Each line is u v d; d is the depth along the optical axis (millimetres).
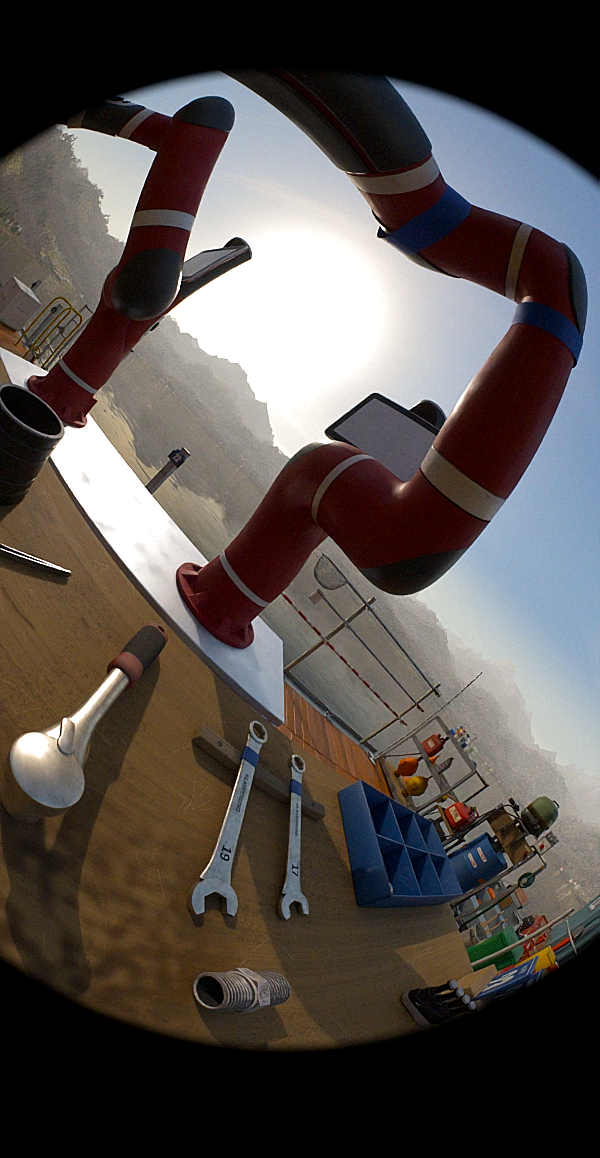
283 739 353
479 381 191
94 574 276
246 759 236
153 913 58
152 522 557
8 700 104
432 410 486
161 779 164
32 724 109
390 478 343
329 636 2537
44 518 244
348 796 309
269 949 61
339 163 59
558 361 119
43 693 133
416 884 166
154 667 263
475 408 198
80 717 112
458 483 235
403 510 297
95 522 362
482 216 72
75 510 312
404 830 322
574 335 96
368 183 77
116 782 131
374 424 504
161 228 184
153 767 168
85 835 80
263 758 286
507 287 124
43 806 52
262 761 280
